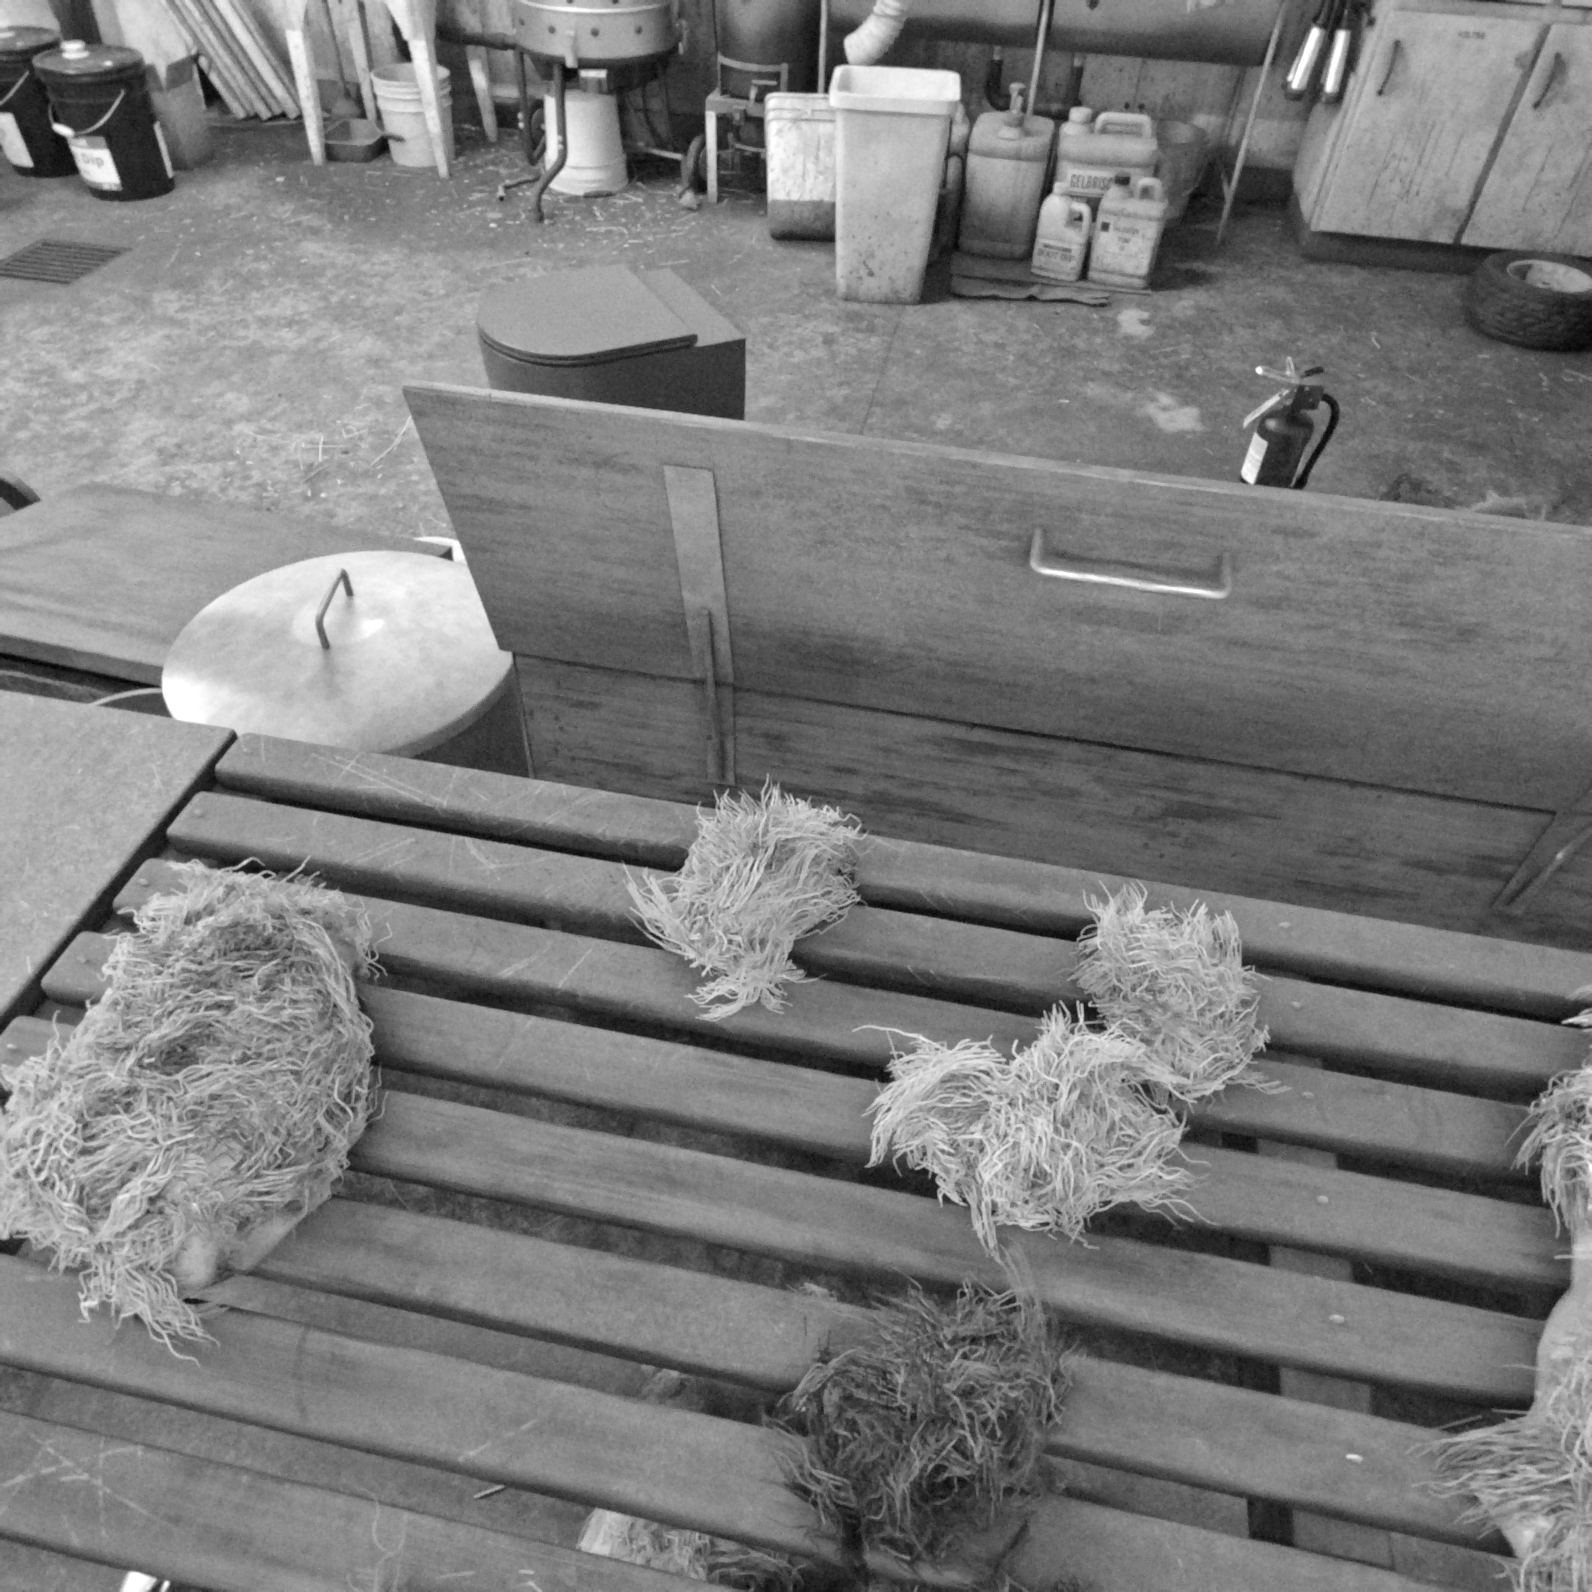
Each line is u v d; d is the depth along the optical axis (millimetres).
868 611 1002
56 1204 463
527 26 3505
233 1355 487
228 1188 491
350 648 1275
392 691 1251
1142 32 3384
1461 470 2736
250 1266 513
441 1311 508
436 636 1315
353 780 730
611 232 3646
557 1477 459
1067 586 928
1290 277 3559
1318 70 3776
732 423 862
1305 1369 509
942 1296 1329
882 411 2854
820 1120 573
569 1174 549
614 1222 544
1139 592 918
